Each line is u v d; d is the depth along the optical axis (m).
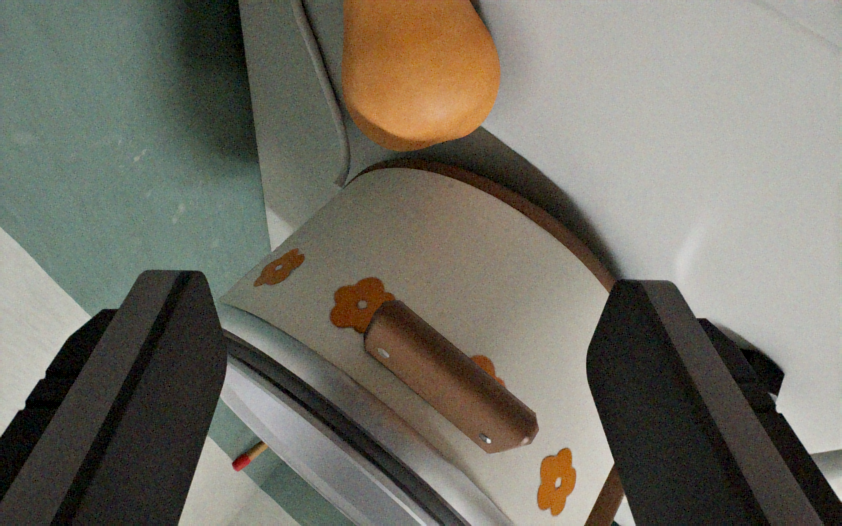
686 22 0.172
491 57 0.202
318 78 0.317
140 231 0.432
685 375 0.057
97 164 0.350
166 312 0.060
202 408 0.070
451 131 0.208
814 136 0.172
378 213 0.252
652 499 0.061
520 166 0.264
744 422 0.052
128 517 0.051
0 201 0.307
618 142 0.220
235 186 0.510
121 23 0.300
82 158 0.336
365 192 0.275
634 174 0.225
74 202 0.354
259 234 0.621
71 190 0.345
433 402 0.189
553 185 0.259
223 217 0.528
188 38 0.347
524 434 0.167
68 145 0.321
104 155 0.350
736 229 0.213
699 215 0.219
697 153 0.201
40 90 0.285
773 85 0.169
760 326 0.239
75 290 0.410
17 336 0.389
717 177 0.203
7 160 0.294
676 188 0.217
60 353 0.060
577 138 0.231
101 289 0.437
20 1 0.249
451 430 0.193
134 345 0.056
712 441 0.050
